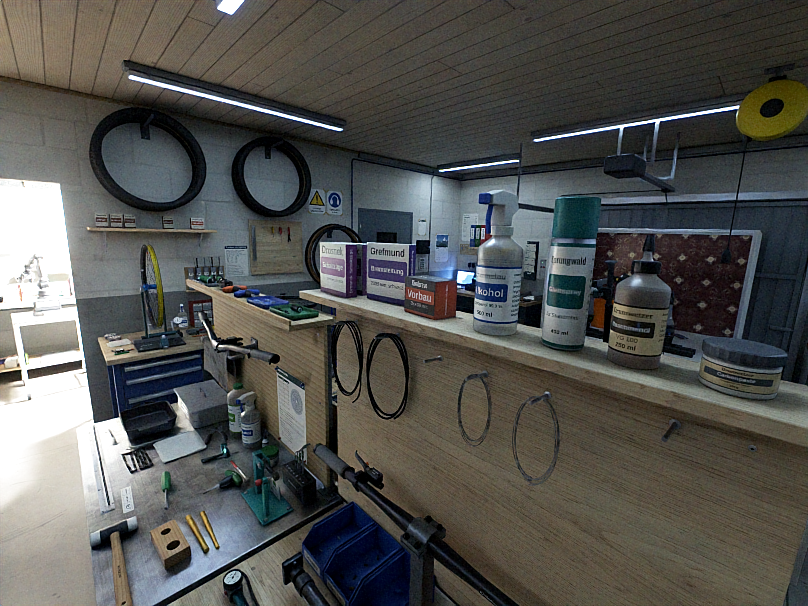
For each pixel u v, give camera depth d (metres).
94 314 2.799
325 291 0.912
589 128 2.911
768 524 0.405
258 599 0.834
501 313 0.550
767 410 0.330
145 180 2.897
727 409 0.337
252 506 1.111
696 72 2.004
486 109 2.723
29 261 3.747
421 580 0.669
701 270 3.498
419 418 0.812
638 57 1.866
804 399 0.355
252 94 2.541
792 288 3.179
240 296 1.339
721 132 3.080
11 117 2.342
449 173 5.380
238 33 1.747
